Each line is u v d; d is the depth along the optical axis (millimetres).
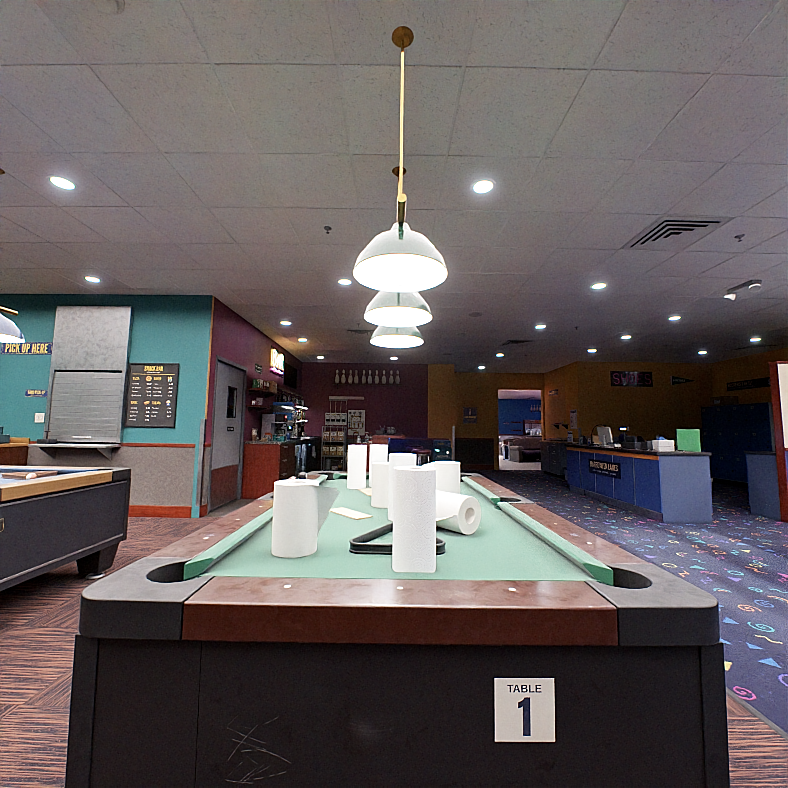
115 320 4966
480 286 4637
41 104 2046
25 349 4980
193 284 4689
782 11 1531
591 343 7536
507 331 6726
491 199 2880
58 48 1735
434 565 1049
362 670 755
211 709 747
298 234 3448
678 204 2892
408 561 1018
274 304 5423
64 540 2439
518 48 1724
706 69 1798
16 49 1736
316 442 9165
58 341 4936
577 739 743
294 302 5326
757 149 2302
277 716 746
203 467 4875
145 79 1899
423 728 744
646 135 2220
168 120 2160
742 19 1568
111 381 4900
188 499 4797
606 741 742
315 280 4522
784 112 2026
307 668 755
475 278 4411
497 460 11277
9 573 2077
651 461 5052
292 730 743
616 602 768
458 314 5778
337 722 745
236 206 3027
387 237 1336
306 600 766
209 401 5020
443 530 1482
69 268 4244
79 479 2532
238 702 748
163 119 2153
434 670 755
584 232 3334
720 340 7119
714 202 2855
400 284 1629
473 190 2758
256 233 3436
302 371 10112
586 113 2075
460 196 2850
